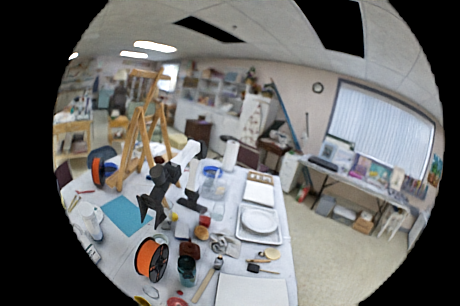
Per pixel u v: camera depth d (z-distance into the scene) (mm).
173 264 545
